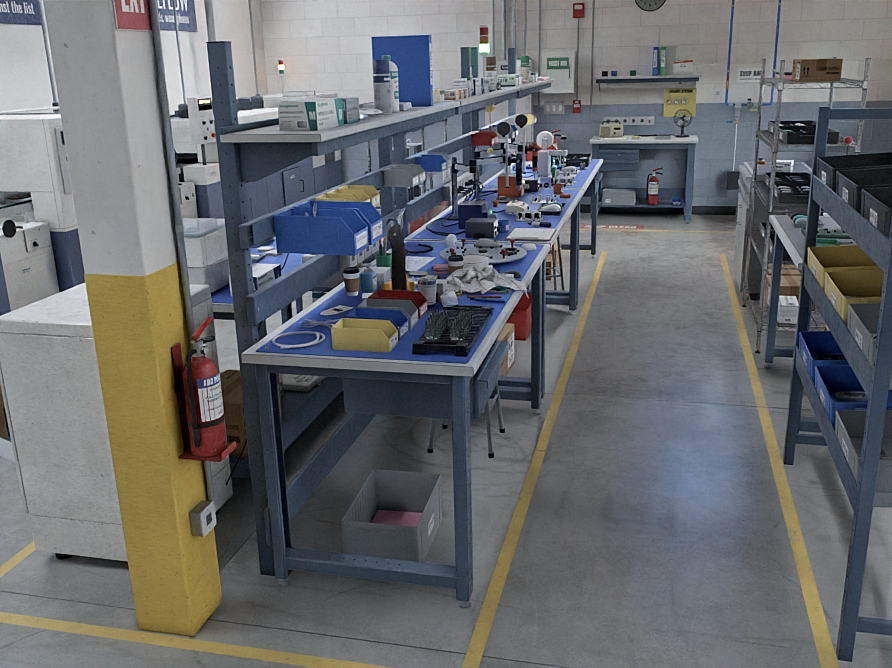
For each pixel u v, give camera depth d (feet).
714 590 9.873
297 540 11.137
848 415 9.418
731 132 31.488
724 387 15.812
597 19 31.419
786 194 16.762
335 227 9.342
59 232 18.899
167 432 8.601
